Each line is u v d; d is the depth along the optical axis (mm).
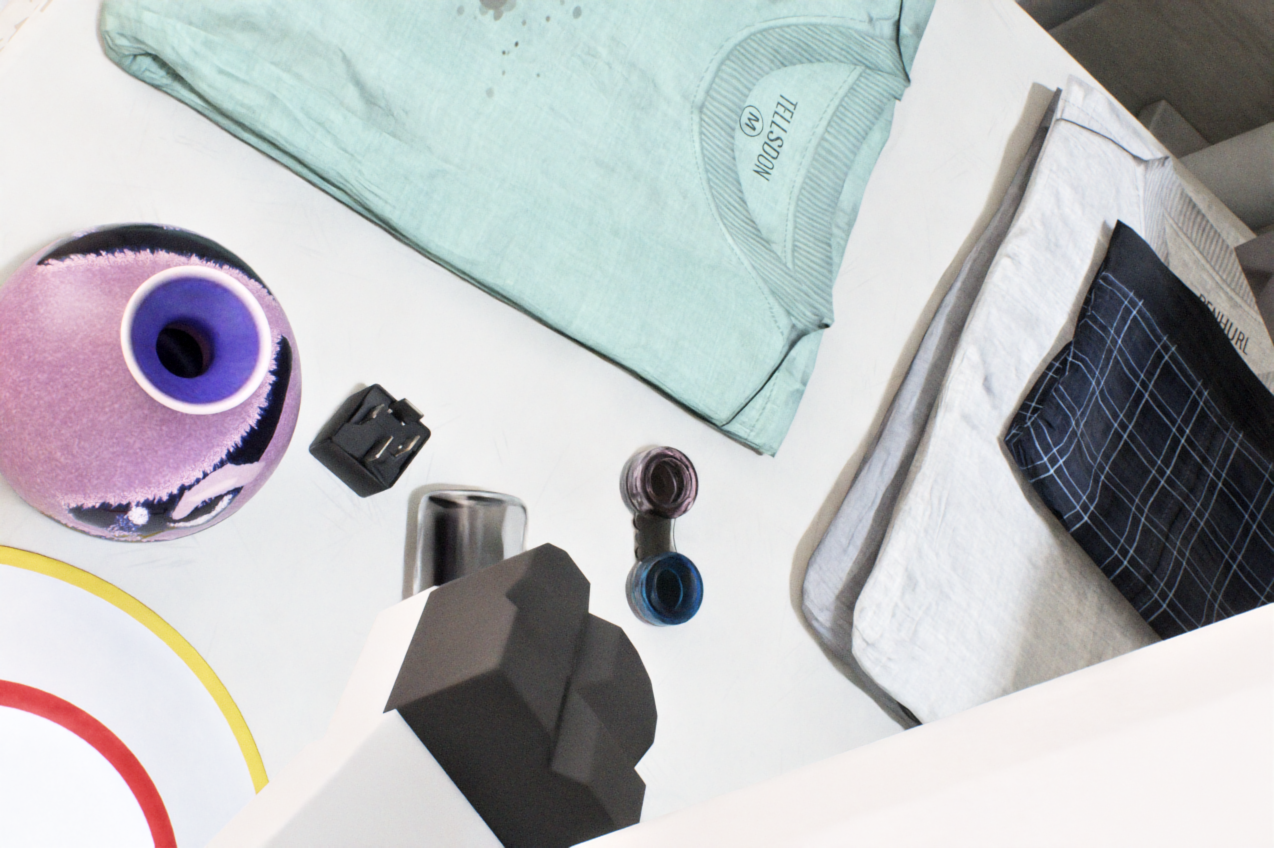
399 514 618
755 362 690
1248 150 1030
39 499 509
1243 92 1107
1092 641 728
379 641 124
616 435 670
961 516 692
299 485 601
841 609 684
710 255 690
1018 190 780
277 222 614
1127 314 742
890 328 750
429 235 622
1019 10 826
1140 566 717
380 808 112
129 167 590
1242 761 57
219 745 558
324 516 604
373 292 628
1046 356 736
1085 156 772
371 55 622
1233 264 825
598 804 116
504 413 647
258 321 494
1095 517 710
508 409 648
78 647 530
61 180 577
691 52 705
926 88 786
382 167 612
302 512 600
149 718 532
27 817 491
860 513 695
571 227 659
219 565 582
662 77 697
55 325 496
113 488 500
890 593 664
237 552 586
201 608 576
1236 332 818
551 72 666
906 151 773
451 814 116
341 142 605
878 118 758
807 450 716
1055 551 724
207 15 584
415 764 114
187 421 502
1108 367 730
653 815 649
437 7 645
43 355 494
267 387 524
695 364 673
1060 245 752
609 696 125
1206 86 1117
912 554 673
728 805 71
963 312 748
